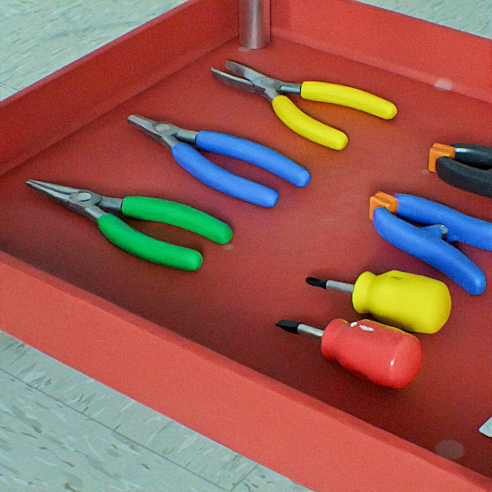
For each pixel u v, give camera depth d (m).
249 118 0.930
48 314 0.699
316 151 0.890
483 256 0.782
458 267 0.749
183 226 0.805
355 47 1.010
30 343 0.724
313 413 0.601
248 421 0.634
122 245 0.784
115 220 0.794
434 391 0.678
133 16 1.348
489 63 0.939
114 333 0.669
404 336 0.664
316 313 0.736
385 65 0.997
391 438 0.582
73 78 0.906
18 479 0.777
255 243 0.796
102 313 0.668
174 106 0.947
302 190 0.847
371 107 0.926
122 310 0.665
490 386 0.680
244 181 0.832
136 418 0.824
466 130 0.914
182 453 0.797
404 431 0.652
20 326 0.722
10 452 0.798
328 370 0.693
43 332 0.711
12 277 0.704
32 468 0.786
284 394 0.609
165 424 0.820
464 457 0.635
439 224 0.789
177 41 0.994
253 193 0.826
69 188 0.832
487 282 0.759
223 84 0.975
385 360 0.659
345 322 0.694
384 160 0.879
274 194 0.823
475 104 0.947
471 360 0.699
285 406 0.611
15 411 0.830
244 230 0.808
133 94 0.962
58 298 0.686
